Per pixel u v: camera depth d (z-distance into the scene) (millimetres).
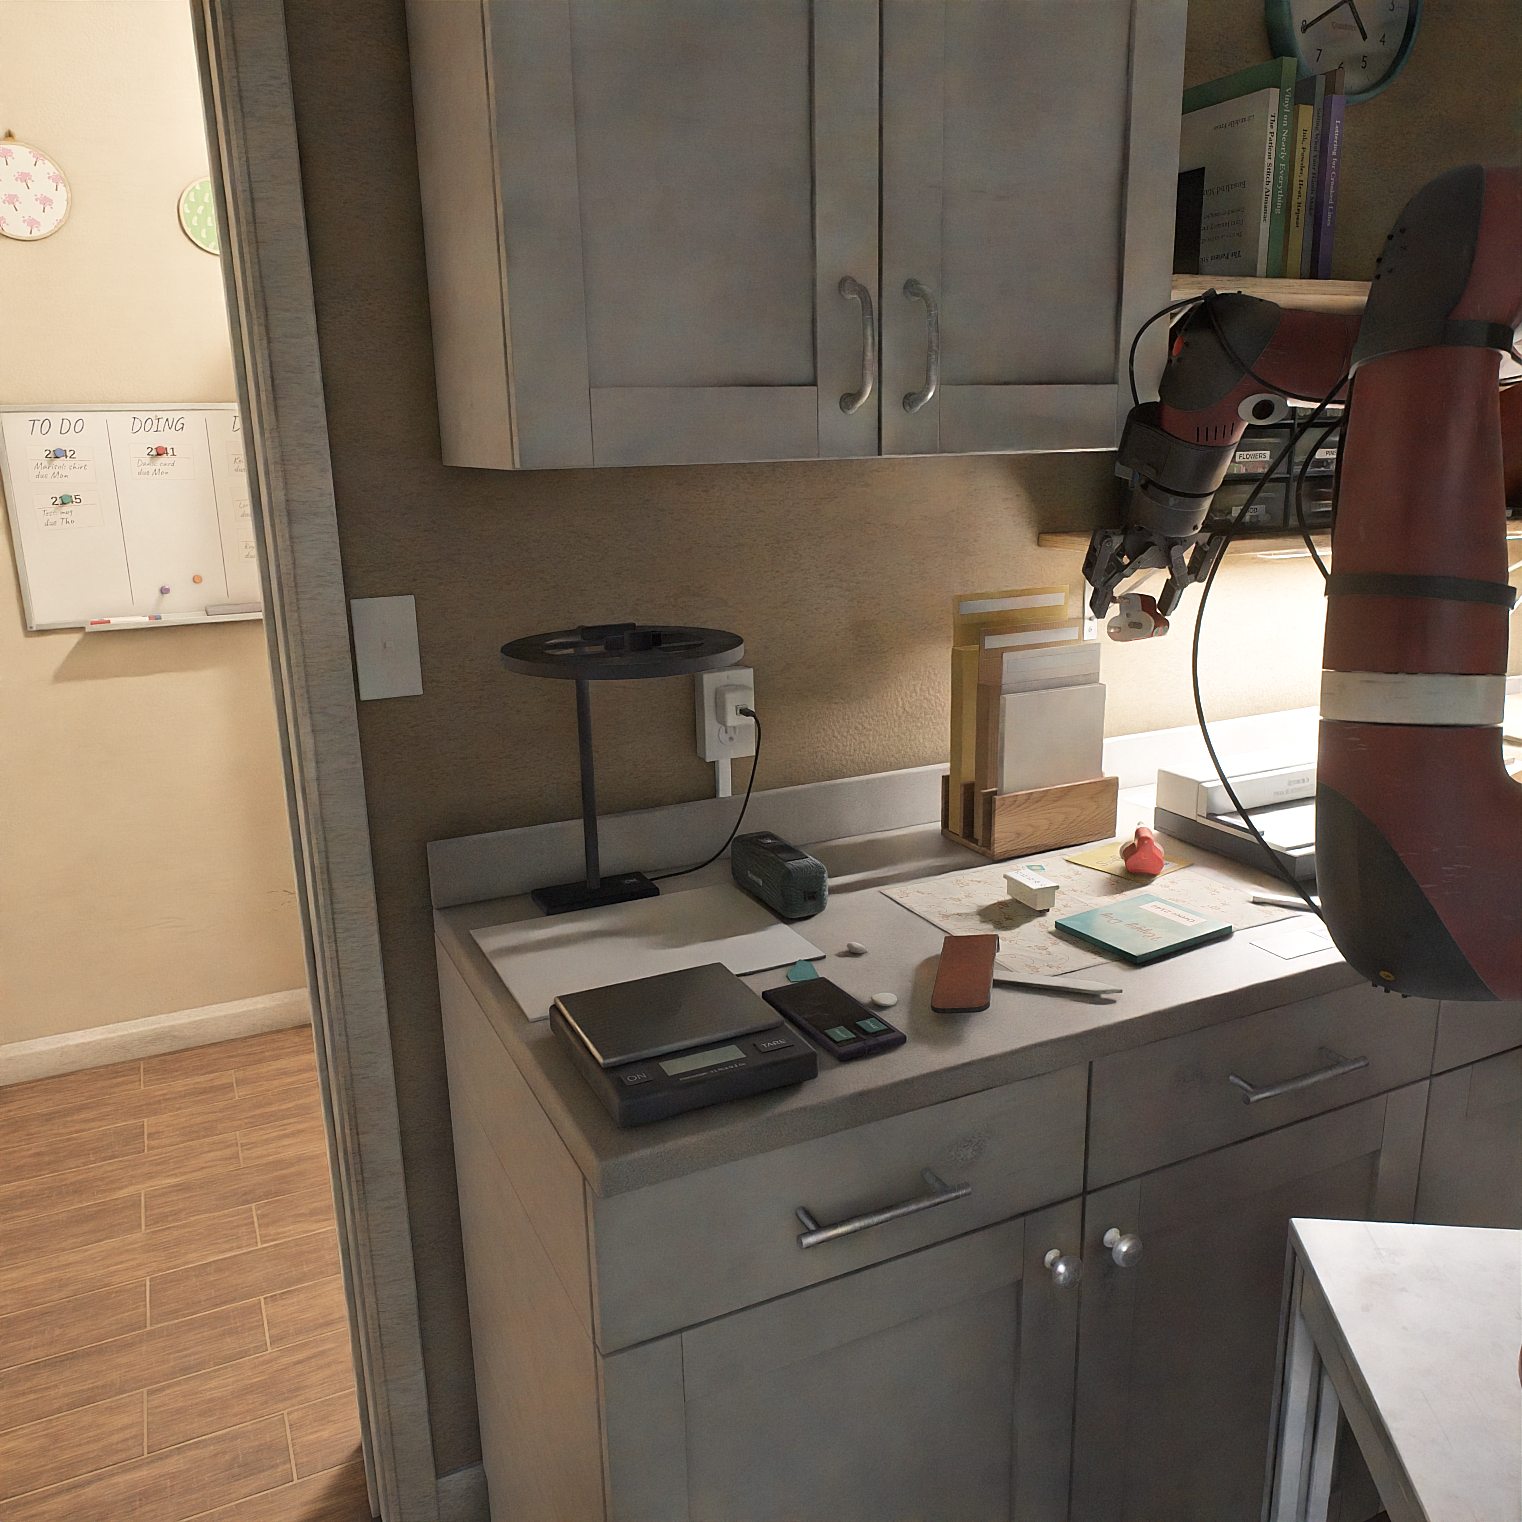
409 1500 1685
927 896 1503
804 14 1178
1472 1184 1554
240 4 1238
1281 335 1144
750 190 1192
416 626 1449
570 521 1504
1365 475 788
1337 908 816
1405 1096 1442
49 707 2853
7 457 2709
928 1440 1239
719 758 1622
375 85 1315
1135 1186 1277
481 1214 1472
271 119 1268
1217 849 1618
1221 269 1648
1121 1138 1253
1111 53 1328
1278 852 1527
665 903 1492
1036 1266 1240
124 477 2812
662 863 1614
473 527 1456
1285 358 1148
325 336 1346
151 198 2726
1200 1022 1229
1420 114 1940
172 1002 3108
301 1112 2823
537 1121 1140
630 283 1162
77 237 2684
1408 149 1945
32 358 2696
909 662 1754
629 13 1111
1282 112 1561
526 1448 1400
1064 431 1397
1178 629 1955
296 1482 1824
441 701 1484
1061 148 1327
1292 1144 1372
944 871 1590
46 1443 1903
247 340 1319
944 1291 1194
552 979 1291
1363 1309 903
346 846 1459
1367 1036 1387
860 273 1250
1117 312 1401
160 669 2935
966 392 1332
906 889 1528
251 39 1247
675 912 1463
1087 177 1348
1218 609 1982
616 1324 1040
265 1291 2233
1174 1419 1400
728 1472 1137
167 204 2741
